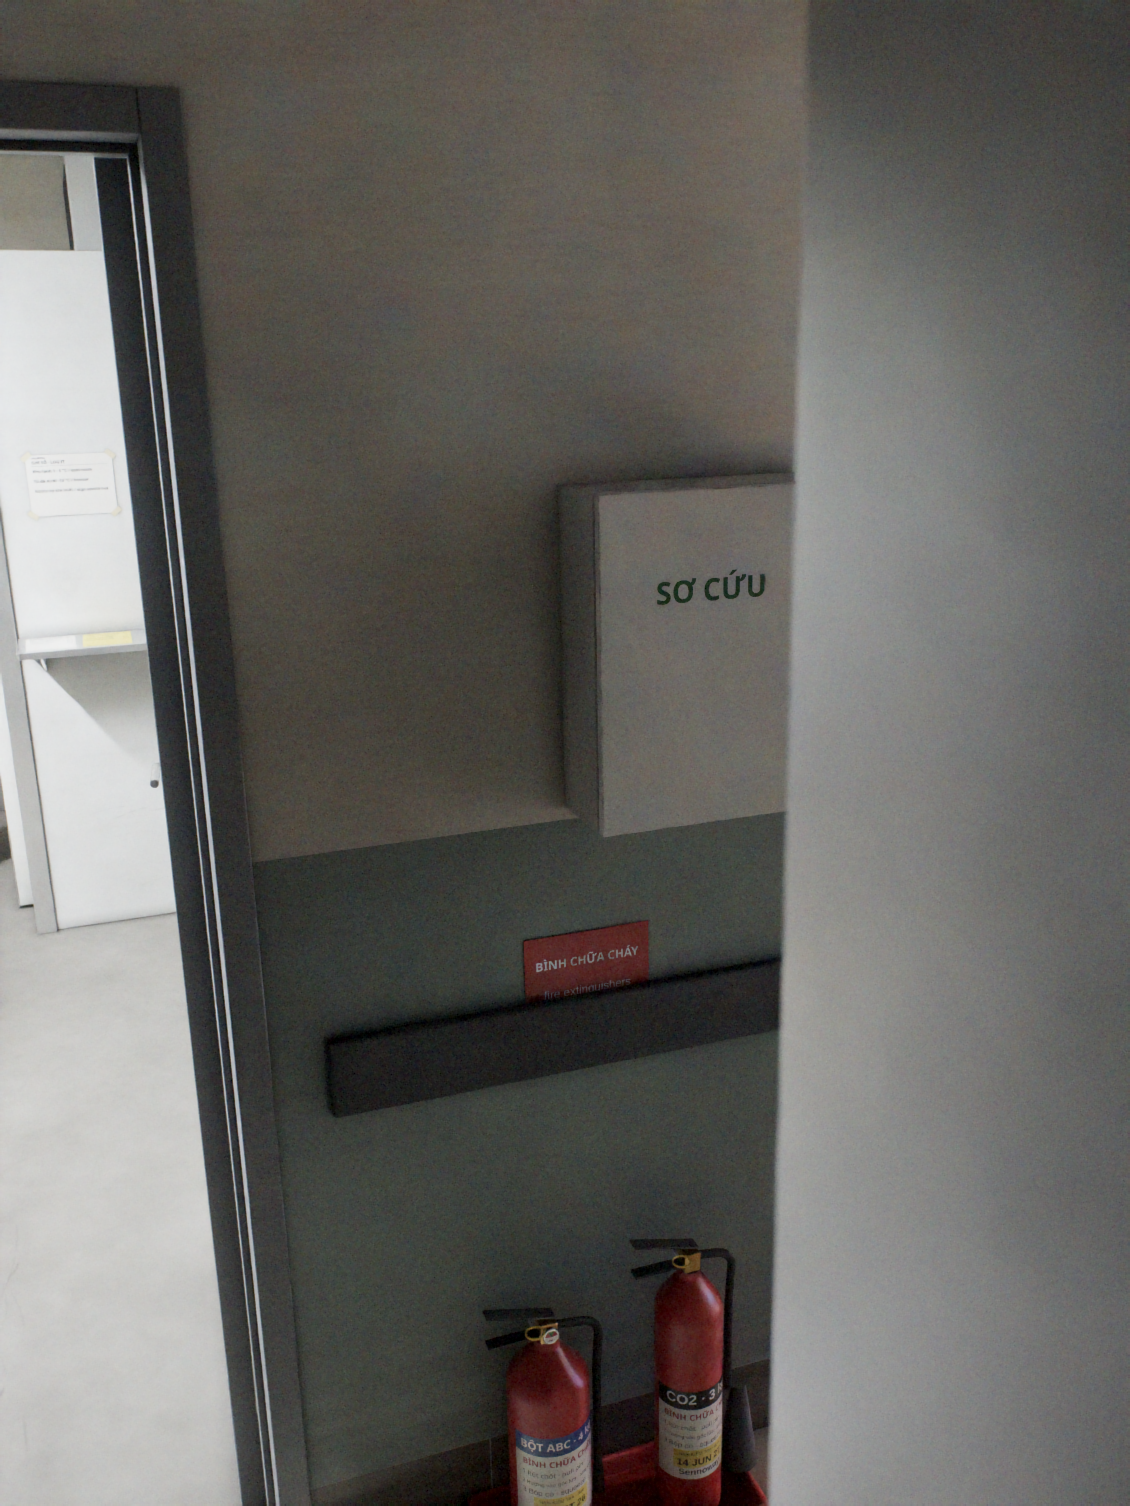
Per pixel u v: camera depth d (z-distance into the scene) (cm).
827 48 20.7
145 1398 252.0
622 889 202.9
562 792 195.4
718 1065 217.5
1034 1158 19.1
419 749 186.2
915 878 21.1
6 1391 254.5
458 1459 220.3
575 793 190.9
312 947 188.4
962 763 19.6
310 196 163.1
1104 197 15.7
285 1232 197.3
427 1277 209.1
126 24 152.0
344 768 183.3
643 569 174.3
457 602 182.6
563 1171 212.6
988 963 19.6
